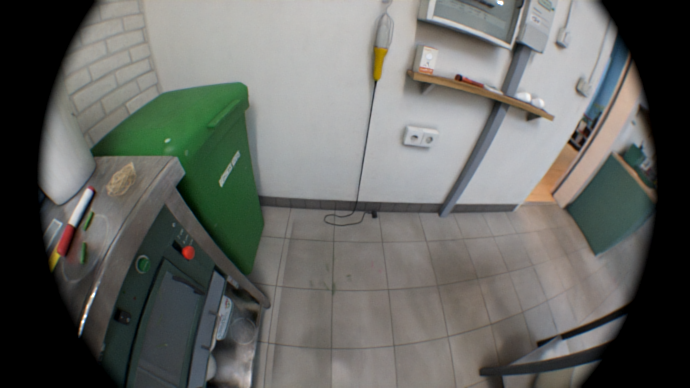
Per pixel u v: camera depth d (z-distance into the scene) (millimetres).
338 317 851
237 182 726
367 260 1097
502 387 512
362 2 550
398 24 604
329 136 957
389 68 730
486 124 881
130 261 156
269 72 726
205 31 562
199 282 340
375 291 964
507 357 632
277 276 976
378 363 691
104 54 317
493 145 981
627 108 621
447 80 664
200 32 559
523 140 944
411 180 1170
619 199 826
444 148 1006
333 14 581
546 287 909
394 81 769
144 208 193
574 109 742
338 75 752
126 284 154
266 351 684
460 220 1355
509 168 1104
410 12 567
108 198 178
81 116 293
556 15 424
